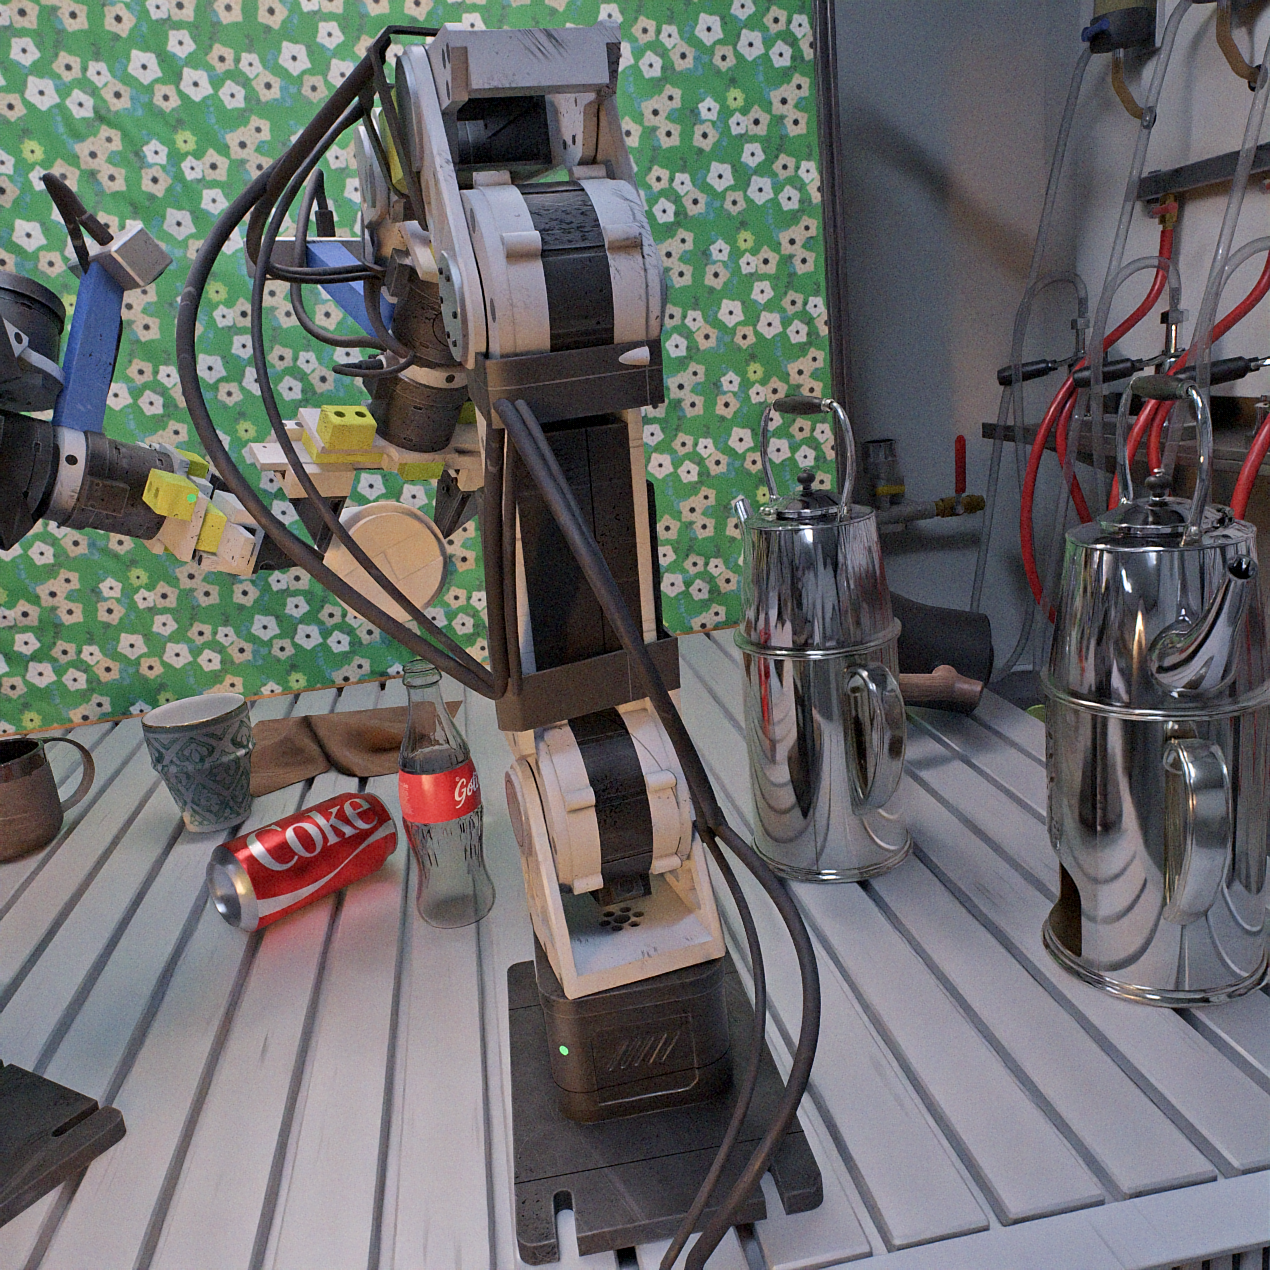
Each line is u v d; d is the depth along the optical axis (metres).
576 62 0.397
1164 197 1.360
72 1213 0.500
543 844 0.486
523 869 0.537
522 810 0.490
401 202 0.596
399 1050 0.607
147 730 0.873
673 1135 0.487
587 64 0.398
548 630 0.475
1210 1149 0.470
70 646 1.221
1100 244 1.551
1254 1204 0.438
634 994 0.485
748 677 0.707
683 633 1.337
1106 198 1.523
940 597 2.053
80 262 0.651
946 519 2.016
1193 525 0.499
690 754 0.405
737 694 1.098
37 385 0.636
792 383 1.284
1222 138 1.292
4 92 1.084
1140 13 1.348
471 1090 0.548
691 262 1.231
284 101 1.125
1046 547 2.050
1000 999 0.574
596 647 0.485
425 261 0.641
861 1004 0.597
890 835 0.715
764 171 1.220
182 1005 0.655
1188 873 0.497
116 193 1.120
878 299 1.895
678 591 1.323
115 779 1.055
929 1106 0.514
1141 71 1.418
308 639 1.262
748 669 0.705
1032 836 0.742
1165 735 0.519
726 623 1.344
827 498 0.680
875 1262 0.429
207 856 0.858
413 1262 0.449
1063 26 1.776
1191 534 0.499
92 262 0.649
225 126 1.121
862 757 0.690
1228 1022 0.539
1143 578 0.512
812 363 1.282
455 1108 0.537
